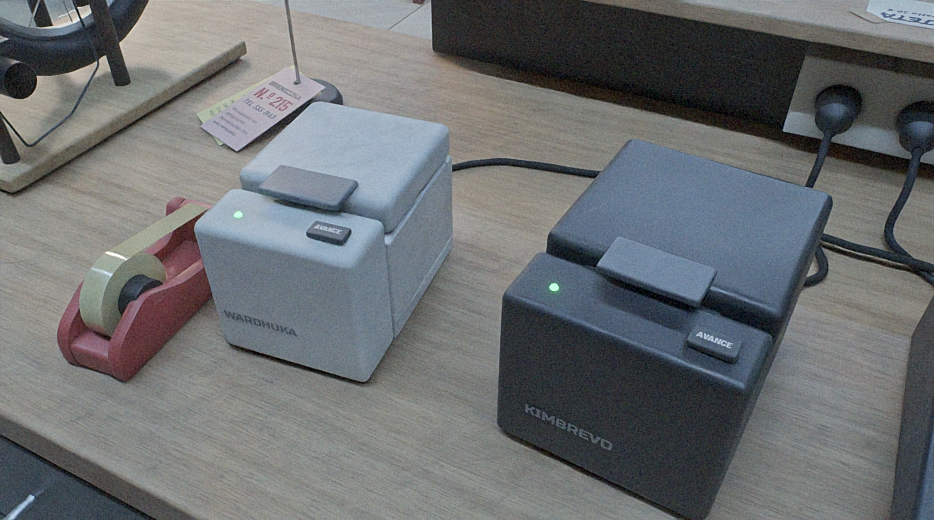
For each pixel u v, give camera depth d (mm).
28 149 759
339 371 548
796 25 677
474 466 501
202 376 561
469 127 828
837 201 720
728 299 428
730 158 777
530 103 867
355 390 550
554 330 432
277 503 481
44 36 810
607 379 432
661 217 480
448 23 936
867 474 494
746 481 490
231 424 528
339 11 3395
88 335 563
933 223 693
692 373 397
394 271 546
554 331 433
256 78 918
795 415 530
